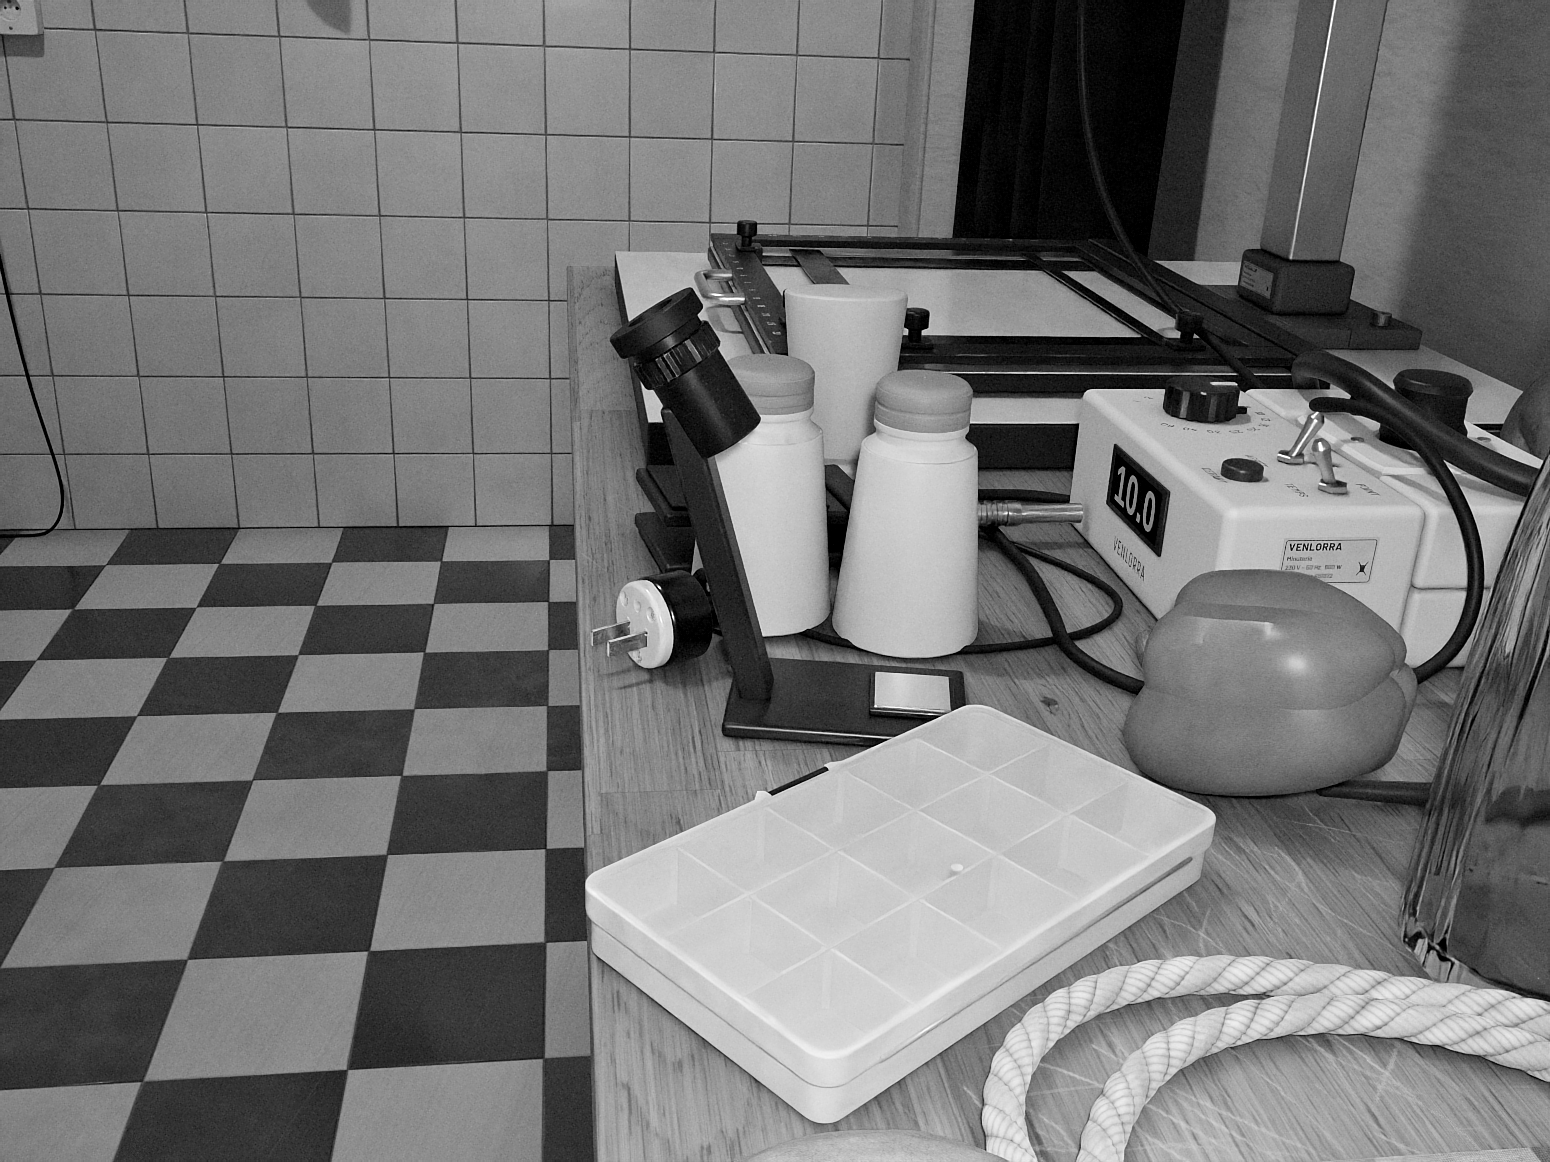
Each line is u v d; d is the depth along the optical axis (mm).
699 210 2838
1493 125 1077
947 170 2766
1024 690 590
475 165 2752
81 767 2091
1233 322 986
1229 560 590
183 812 1995
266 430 2888
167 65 2617
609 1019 398
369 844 1943
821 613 633
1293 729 475
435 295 2832
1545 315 1023
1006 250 1232
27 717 2217
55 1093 1505
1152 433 674
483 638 2535
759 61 2748
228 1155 1439
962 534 600
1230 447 659
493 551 2900
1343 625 478
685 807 499
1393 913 459
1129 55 1463
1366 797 517
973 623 622
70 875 1852
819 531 621
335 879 1868
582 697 570
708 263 1233
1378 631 483
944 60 2690
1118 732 561
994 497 796
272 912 1799
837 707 557
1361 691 474
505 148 2747
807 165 2833
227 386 2846
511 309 2862
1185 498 622
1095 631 642
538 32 2678
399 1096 1522
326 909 1810
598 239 2833
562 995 1679
